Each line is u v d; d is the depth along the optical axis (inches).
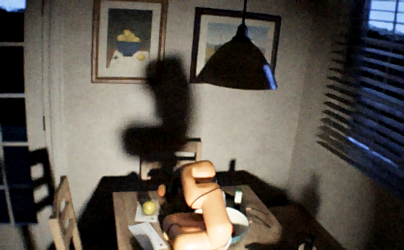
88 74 82.44
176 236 42.74
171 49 86.91
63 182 63.21
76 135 85.89
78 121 85.03
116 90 85.76
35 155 84.08
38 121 81.93
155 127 91.78
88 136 86.95
